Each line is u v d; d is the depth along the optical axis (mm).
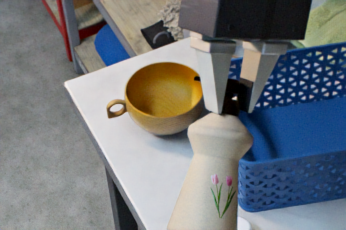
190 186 749
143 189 1094
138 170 1116
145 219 1062
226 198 742
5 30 2701
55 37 2655
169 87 1181
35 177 2276
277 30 713
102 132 1168
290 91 1139
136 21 1826
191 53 1259
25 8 2766
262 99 1144
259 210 1050
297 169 981
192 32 707
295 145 1112
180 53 1261
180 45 1273
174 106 1175
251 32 698
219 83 725
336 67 1113
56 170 2286
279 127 1136
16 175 2287
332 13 1244
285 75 1112
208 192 739
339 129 1123
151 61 1255
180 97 1176
